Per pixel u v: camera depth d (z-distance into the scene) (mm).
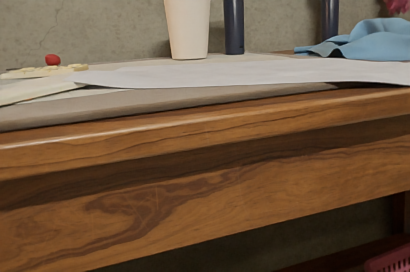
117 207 306
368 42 657
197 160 325
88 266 305
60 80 397
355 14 995
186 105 319
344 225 1079
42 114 286
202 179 329
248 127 303
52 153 255
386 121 392
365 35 737
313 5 948
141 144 275
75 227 297
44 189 285
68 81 384
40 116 282
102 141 265
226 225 343
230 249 960
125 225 311
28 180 280
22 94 338
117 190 304
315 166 368
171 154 316
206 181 330
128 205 309
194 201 329
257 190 349
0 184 274
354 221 1090
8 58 732
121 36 798
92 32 778
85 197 296
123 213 309
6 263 283
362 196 394
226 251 957
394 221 1099
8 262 283
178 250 911
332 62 503
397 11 981
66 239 296
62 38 760
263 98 349
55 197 289
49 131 271
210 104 328
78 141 260
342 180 382
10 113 296
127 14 797
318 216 1043
